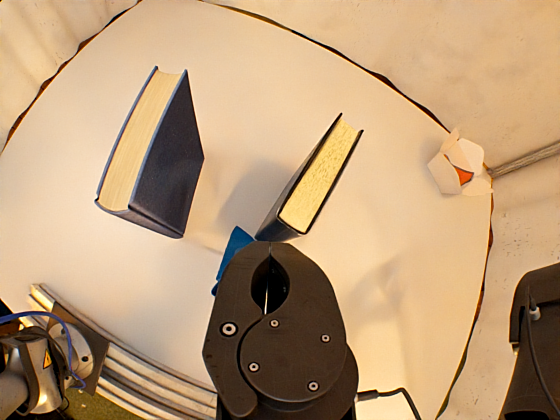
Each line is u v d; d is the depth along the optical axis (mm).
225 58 487
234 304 103
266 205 436
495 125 503
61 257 319
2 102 259
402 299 463
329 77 545
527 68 304
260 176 445
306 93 515
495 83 401
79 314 302
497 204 610
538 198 445
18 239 292
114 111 400
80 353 244
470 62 404
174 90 195
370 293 448
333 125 249
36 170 329
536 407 65
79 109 379
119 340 318
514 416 78
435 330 469
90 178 364
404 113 585
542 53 247
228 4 531
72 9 300
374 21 441
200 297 375
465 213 570
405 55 503
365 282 451
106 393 257
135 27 452
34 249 302
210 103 453
